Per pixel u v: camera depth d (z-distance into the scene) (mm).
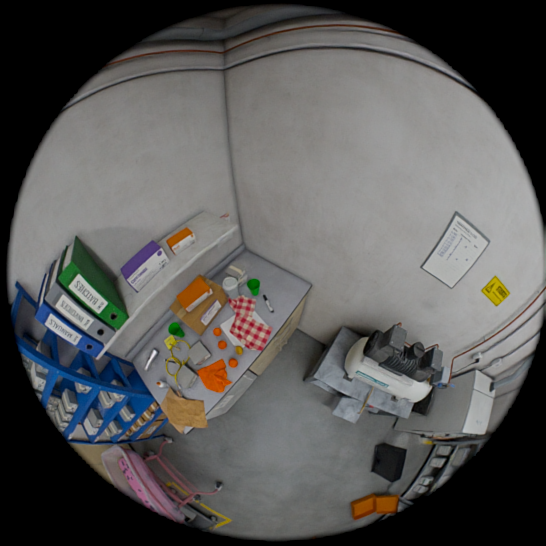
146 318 804
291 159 641
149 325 840
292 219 890
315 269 1045
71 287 206
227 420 1166
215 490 455
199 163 679
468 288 411
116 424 395
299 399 1342
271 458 893
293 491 566
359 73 207
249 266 1265
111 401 385
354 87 266
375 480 480
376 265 740
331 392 1242
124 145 315
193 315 827
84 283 250
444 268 477
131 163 392
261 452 941
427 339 748
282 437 1065
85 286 255
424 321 704
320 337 1665
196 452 842
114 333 386
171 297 941
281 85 374
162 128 404
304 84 337
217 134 646
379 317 943
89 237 363
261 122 561
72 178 184
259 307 1046
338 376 982
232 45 206
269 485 635
